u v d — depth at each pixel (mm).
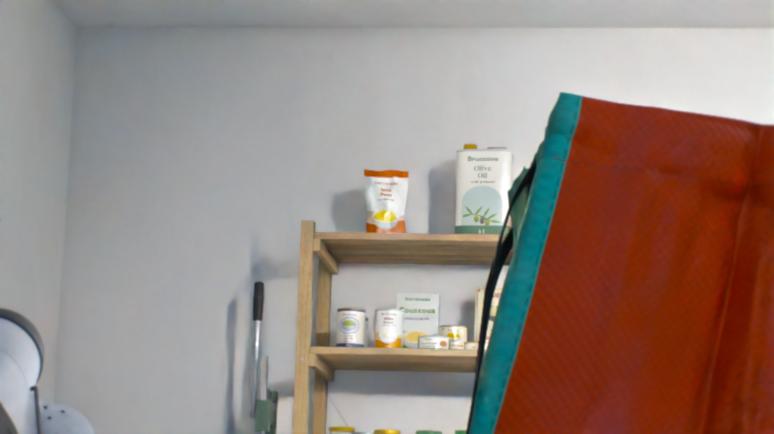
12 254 5047
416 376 5373
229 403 5411
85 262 5528
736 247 891
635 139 874
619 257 861
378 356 5030
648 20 5419
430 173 5476
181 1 5381
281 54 5584
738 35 5462
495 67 5514
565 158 857
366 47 5563
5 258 4986
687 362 869
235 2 5374
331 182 5500
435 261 5362
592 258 859
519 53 5515
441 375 5367
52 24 5396
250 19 5533
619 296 858
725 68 5448
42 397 5344
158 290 5491
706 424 867
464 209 5124
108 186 5563
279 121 5548
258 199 5511
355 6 5375
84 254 5532
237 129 5556
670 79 5457
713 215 885
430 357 5015
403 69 5540
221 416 5407
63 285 5521
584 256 857
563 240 854
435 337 5029
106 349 5475
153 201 5541
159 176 5553
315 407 5345
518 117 5481
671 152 877
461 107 5502
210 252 5497
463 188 5135
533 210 849
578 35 5508
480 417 836
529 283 845
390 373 5382
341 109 5536
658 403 861
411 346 5230
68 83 5570
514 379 842
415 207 5462
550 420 846
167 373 5444
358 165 5501
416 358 5047
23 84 5126
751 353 871
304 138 5531
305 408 4980
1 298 4957
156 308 5482
